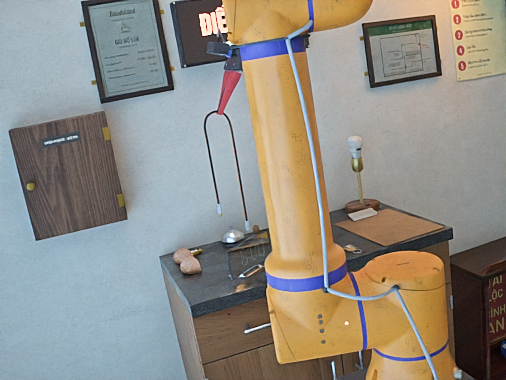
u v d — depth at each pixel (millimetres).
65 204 1711
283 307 1032
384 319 1020
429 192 2253
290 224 998
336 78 2032
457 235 2340
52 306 1828
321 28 958
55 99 1726
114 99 1772
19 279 1778
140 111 1821
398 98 2132
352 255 1631
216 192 1672
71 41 1713
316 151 990
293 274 1000
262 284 1531
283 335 1021
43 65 1697
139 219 1879
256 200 2008
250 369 1589
